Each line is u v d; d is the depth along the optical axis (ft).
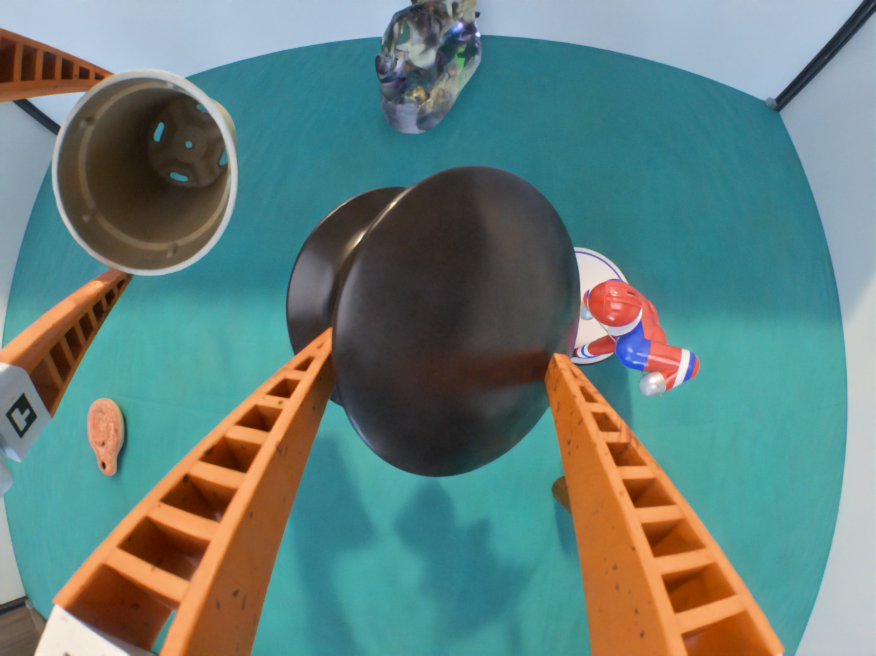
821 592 0.878
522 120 1.409
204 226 0.483
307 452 0.255
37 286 1.399
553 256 0.334
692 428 1.154
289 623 1.066
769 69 1.198
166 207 0.532
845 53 0.697
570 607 1.051
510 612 1.060
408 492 1.161
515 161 1.370
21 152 1.282
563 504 1.006
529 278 0.307
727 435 1.138
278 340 1.271
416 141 1.402
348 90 1.478
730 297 1.238
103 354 1.292
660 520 0.168
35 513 1.133
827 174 1.167
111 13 0.916
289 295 0.372
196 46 1.390
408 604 1.080
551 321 0.338
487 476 1.162
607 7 1.220
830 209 1.200
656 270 1.269
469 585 1.089
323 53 1.547
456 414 0.295
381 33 1.532
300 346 0.388
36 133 1.373
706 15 1.057
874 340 0.939
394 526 1.140
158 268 0.441
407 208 0.251
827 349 1.167
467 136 1.399
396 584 1.098
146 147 0.505
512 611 1.061
